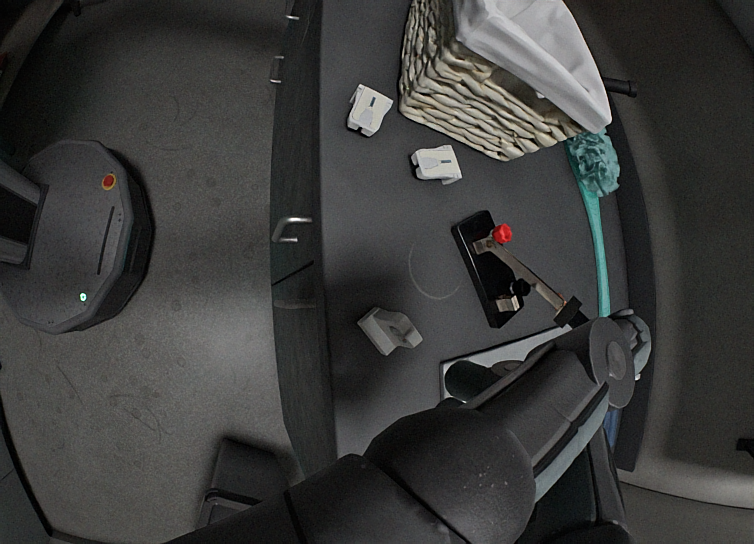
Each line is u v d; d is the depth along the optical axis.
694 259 0.310
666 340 0.361
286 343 0.614
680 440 0.285
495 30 0.130
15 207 0.374
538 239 0.317
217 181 0.952
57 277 0.512
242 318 0.954
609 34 0.363
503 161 0.306
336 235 0.222
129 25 0.775
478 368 0.103
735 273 0.227
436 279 0.253
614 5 0.314
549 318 0.315
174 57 0.884
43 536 0.320
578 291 0.348
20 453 0.463
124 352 0.774
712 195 0.260
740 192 0.201
